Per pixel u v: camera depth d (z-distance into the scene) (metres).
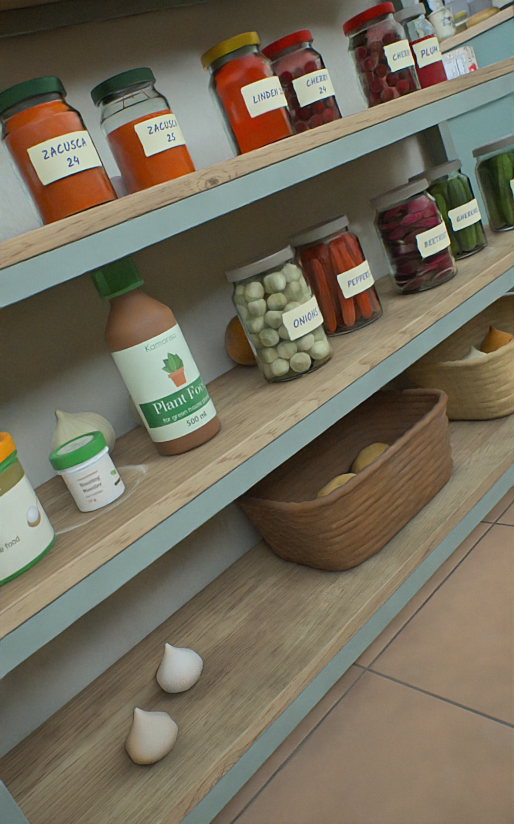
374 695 0.730
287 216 0.998
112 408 0.817
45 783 0.653
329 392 0.686
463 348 1.191
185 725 0.652
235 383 0.829
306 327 0.722
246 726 0.618
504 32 2.009
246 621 0.773
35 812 0.622
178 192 0.577
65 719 0.736
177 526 0.573
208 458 0.609
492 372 0.960
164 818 0.560
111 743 0.670
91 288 0.802
